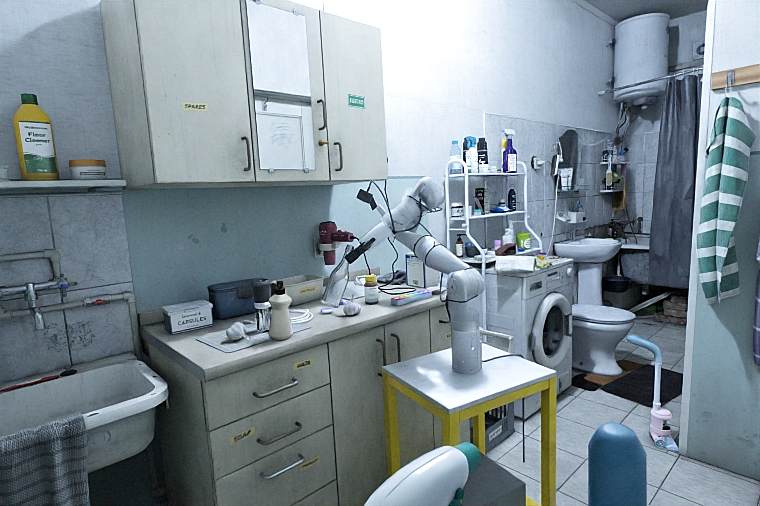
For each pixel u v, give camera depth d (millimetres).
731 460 1941
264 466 1274
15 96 1287
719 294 1784
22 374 1331
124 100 1339
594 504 231
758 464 1872
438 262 1500
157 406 1271
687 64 4196
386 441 1531
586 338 3012
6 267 1290
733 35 1758
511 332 2435
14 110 1288
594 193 4190
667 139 3779
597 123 4159
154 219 1565
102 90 1434
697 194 1909
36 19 1309
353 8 2110
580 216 3839
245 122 1378
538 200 3455
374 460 1581
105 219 1454
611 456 219
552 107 3532
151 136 1199
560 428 2362
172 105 1229
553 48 3483
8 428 1224
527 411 2451
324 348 1396
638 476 217
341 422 1464
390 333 1597
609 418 2439
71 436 1023
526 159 3286
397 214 1403
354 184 2181
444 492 235
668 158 3788
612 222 4404
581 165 3952
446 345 1829
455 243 2773
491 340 2538
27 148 1230
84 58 1395
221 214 1730
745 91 1752
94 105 1421
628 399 2634
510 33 3050
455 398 1241
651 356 3280
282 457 1314
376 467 1591
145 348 1532
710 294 1826
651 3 3866
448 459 247
